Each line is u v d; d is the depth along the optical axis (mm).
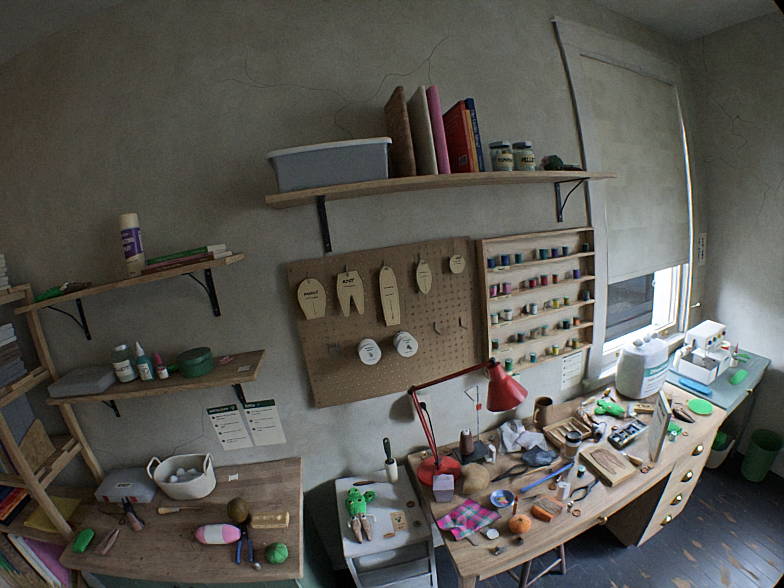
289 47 885
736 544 718
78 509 826
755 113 909
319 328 1069
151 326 969
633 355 1206
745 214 1175
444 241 1099
